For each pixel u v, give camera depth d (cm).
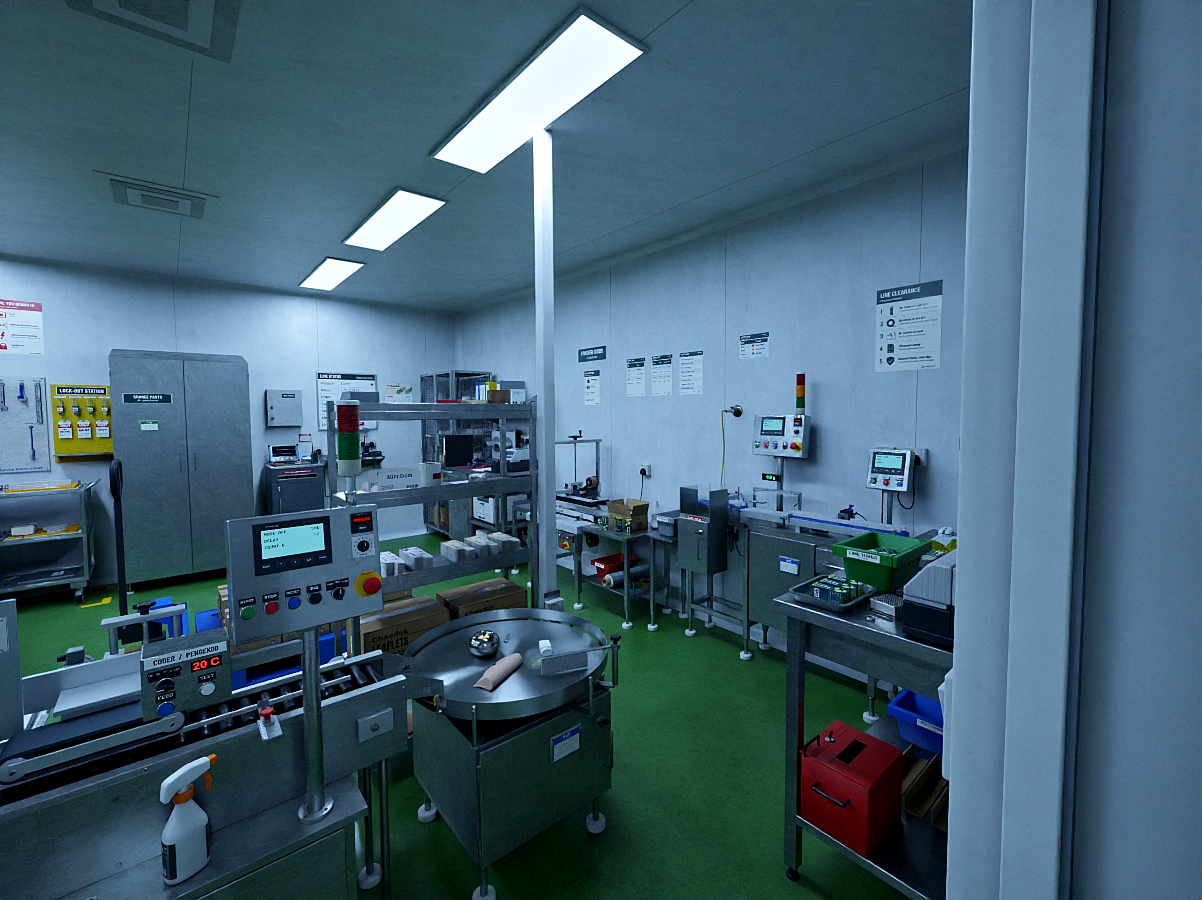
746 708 250.8
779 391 311.3
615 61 181.3
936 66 186.8
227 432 447.6
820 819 150.7
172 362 422.2
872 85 197.5
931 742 183.8
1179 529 23.5
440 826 180.4
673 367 375.4
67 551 426.2
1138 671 24.7
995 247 28.3
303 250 393.7
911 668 135.4
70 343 423.0
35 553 414.6
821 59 182.7
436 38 171.3
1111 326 24.9
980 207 28.7
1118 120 24.5
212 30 165.7
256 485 509.5
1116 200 24.6
